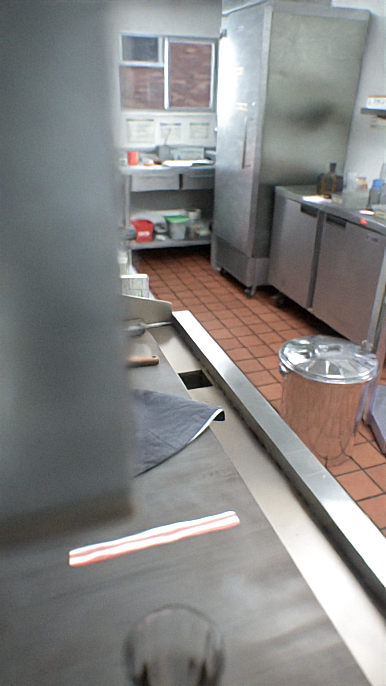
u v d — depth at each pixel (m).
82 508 0.184
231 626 0.570
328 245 2.957
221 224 4.083
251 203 3.538
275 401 2.631
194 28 4.416
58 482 0.174
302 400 2.043
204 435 0.888
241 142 3.542
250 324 3.508
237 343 3.234
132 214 4.951
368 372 1.980
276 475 0.836
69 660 0.531
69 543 0.668
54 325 0.148
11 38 0.114
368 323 2.704
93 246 0.142
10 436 0.159
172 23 4.338
